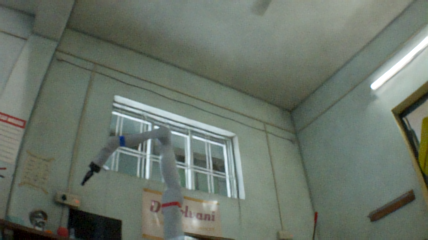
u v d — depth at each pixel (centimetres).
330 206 339.4
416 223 240.4
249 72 387.1
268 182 345.5
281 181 357.9
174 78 358.5
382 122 312.4
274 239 302.8
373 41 350.2
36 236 143.0
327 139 376.2
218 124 354.9
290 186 361.4
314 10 319.0
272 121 413.9
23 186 200.3
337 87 385.5
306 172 389.6
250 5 312.2
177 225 154.0
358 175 320.2
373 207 289.9
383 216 275.6
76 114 262.4
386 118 309.0
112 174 251.0
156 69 350.7
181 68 374.6
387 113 309.5
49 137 235.3
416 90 283.8
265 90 414.0
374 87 331.5
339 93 379.8
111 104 290.3
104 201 233.3
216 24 328.8
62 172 226.1
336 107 378.1
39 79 249.1
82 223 196.4
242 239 283.0
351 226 305.0
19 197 193.7
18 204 190.4
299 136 420.7
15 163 198.5
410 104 301.6
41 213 156.5
